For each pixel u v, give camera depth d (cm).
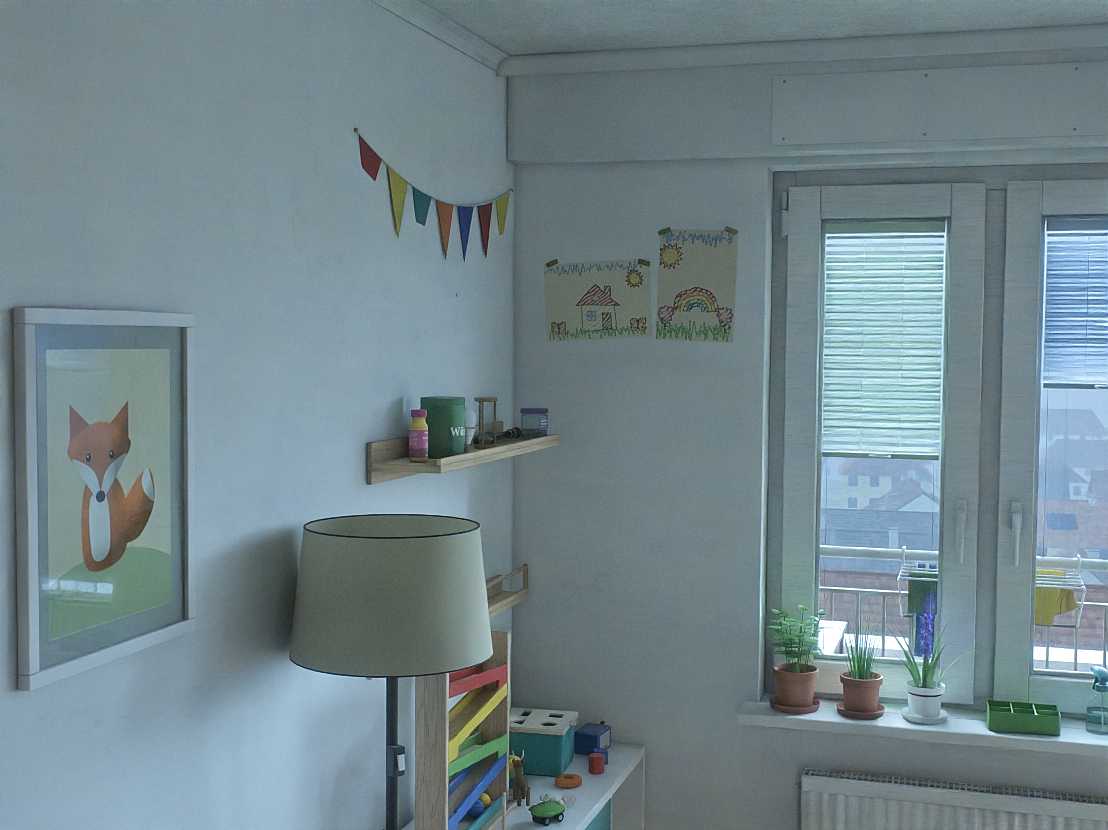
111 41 206.0
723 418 371.9
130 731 214.9
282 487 260.3
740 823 376.0
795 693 361.6
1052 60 336.6
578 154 372.3
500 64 368.0
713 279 370.7
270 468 255.7
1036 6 308.7
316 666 246.4
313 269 270.3
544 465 387.2
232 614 243.8
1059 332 354.9
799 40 345.1
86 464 201.0
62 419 195.5
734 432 371.2
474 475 360.1
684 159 371.0
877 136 349.1
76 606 199.5
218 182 235.8
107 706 209.0
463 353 350.2
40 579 191.7
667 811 381.8
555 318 384.0
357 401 290.9
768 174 366.7
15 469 187.4
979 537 363.9
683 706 379.0
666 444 376.8
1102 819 339.5
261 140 249.6
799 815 371.2
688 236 372.1
